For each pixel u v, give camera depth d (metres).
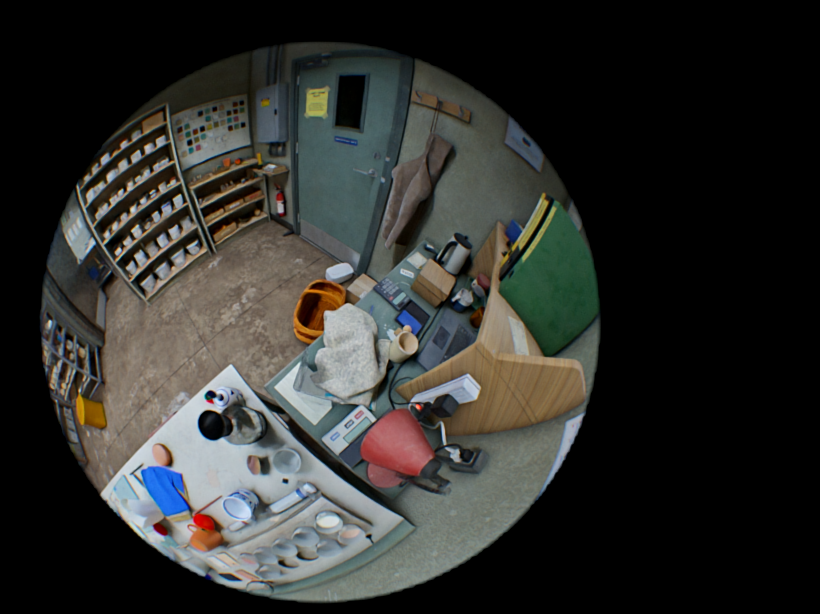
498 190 0.463
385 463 0.280
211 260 1.893
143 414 1.057
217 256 1.922
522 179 0.284
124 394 1.094
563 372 0.093
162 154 0.762
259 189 1.830
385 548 0.192
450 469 0.348
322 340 0.694
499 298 0.297
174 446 0.350
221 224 1.934
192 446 0.363
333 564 0.190
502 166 0.339
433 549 0.103
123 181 0.606
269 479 0.349
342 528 0.253
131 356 1.296
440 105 0.294
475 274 0.866
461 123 0.320
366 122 0.684
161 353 1.358
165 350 1.376
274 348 1.458
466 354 0.287
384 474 0.451
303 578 0.137
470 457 0.273
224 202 1.729
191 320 1.538
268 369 1.378
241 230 2.026
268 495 0.325
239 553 0.173
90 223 0.449
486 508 0.112
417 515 0.268
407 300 0.777
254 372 1.361
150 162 0.722
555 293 0.156
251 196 1.784
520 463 0.129
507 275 0.283
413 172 0.742
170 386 1.232
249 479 0.343
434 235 0.987
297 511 0.301
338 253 1.828
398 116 0.523
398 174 0.803
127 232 1.020
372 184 1.052
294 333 1.523
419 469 0.232
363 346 0.531
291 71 0.416
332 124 0.819
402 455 0.263
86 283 1.053
